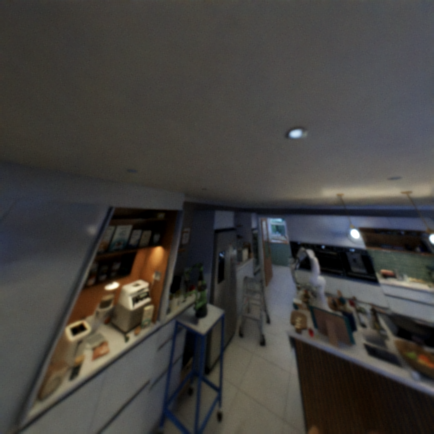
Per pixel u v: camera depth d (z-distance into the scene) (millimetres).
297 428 1452
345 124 491
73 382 1026
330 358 1482
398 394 1224
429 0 207
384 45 263
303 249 2242
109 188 1488
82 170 1180
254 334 2571
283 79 335
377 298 2789
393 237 3373
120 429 1167
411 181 1211
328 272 3283
